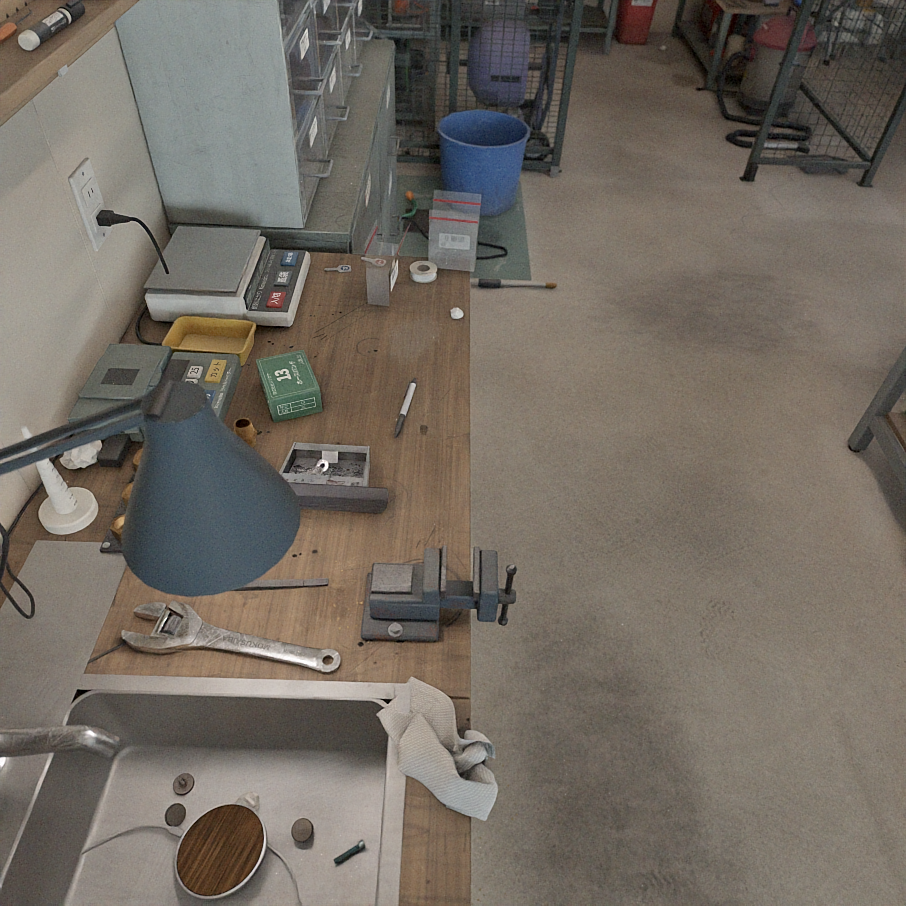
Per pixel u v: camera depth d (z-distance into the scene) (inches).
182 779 32.78
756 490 85.28
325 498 36.90
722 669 68.85
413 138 151.38
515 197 131.81
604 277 116.61
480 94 137.82
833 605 74.45
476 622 71.28
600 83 179.20
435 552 32.03
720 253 123.52
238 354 44.46
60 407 41.05
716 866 56.90
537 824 58.50
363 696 30.67
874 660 70.21
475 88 137.98
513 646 69.61
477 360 100.22
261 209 54.47
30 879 27.15
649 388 97.57
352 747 34.18
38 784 27.67
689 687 67.41
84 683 30.55
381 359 46.72
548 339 104.31
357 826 32.31
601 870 56.35
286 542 24.59
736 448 90.13
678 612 73.07
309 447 39.42
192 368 42.59
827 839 58.64
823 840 58.57
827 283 118.22
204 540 22.50
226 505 22.50
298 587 34.35
